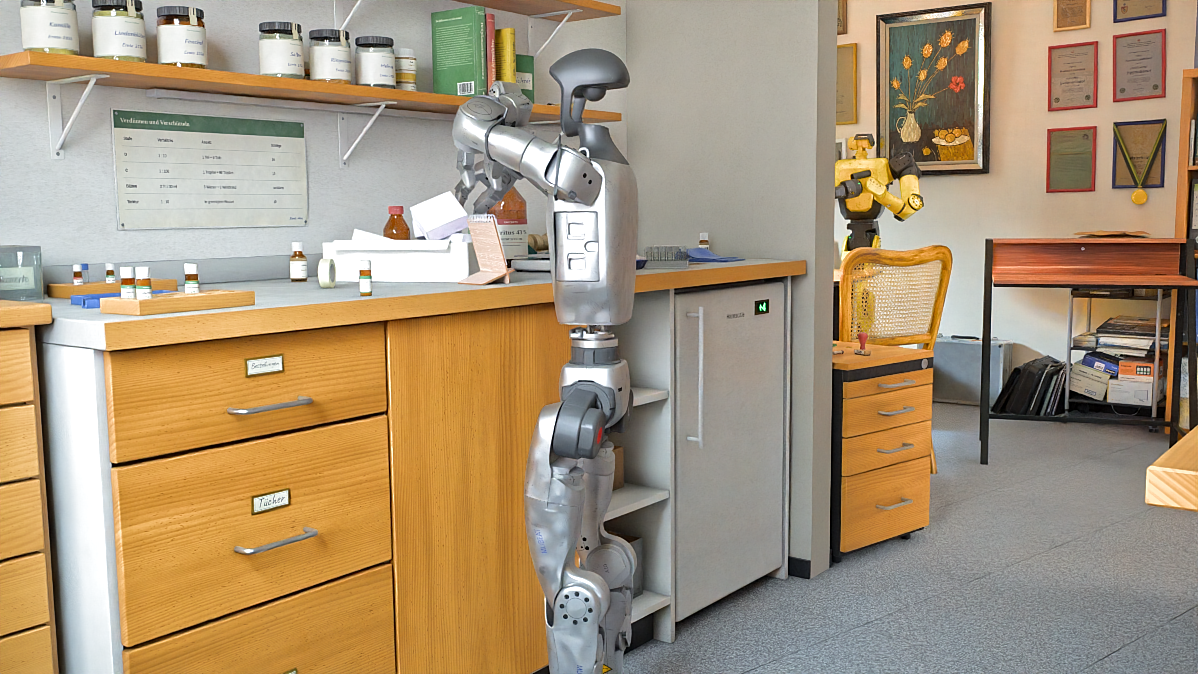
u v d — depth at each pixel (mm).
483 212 2358
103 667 1587
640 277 2457
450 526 2066
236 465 1692
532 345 2218
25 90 1990
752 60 3143
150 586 1591
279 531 1762
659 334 2660
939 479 4348
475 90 2663
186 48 2080
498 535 2174
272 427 1739
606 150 1975
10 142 1975
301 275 2301
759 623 2858
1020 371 5669
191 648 1650
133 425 1554
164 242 2223
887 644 2712
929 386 3490
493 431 2143
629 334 2712
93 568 1576
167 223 2220
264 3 2371
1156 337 5163
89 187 2094
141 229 2178
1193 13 5299
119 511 1547
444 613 2069
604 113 3000
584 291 1960
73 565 1609
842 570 3269
